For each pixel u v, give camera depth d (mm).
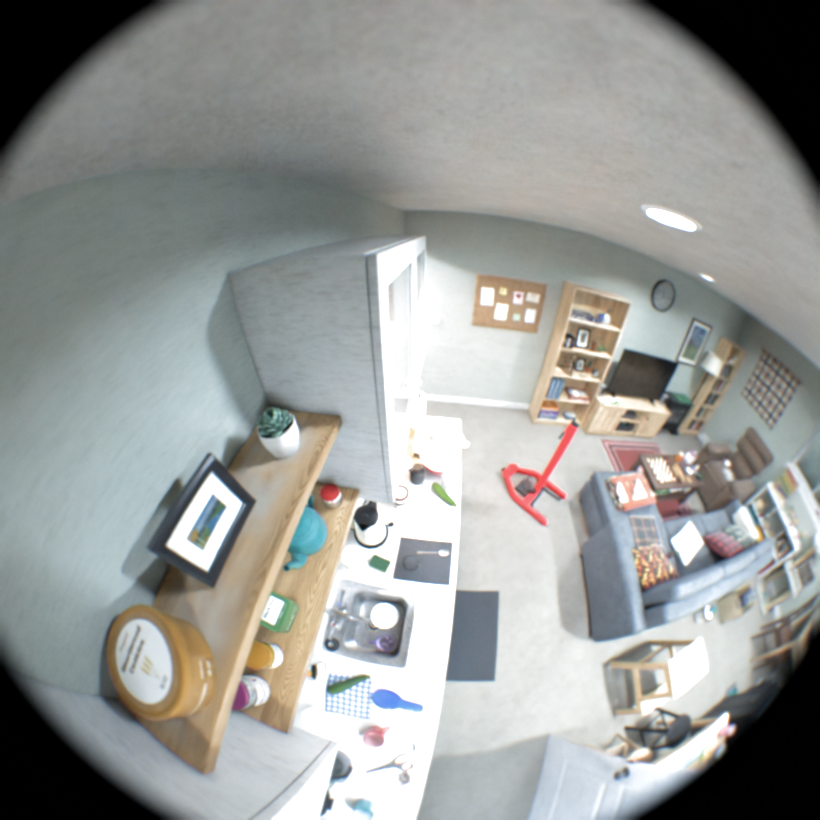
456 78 116
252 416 555
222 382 446
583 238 1862
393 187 831
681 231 365
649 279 1845
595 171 280
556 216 1153
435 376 3319
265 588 291
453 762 560
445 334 2924
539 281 2296
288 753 153
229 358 458
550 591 1547
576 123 144
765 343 1059
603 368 2479
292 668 365
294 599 511
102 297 166
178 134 113
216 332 409
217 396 435
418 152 388
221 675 166
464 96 151
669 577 894
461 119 215
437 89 142
